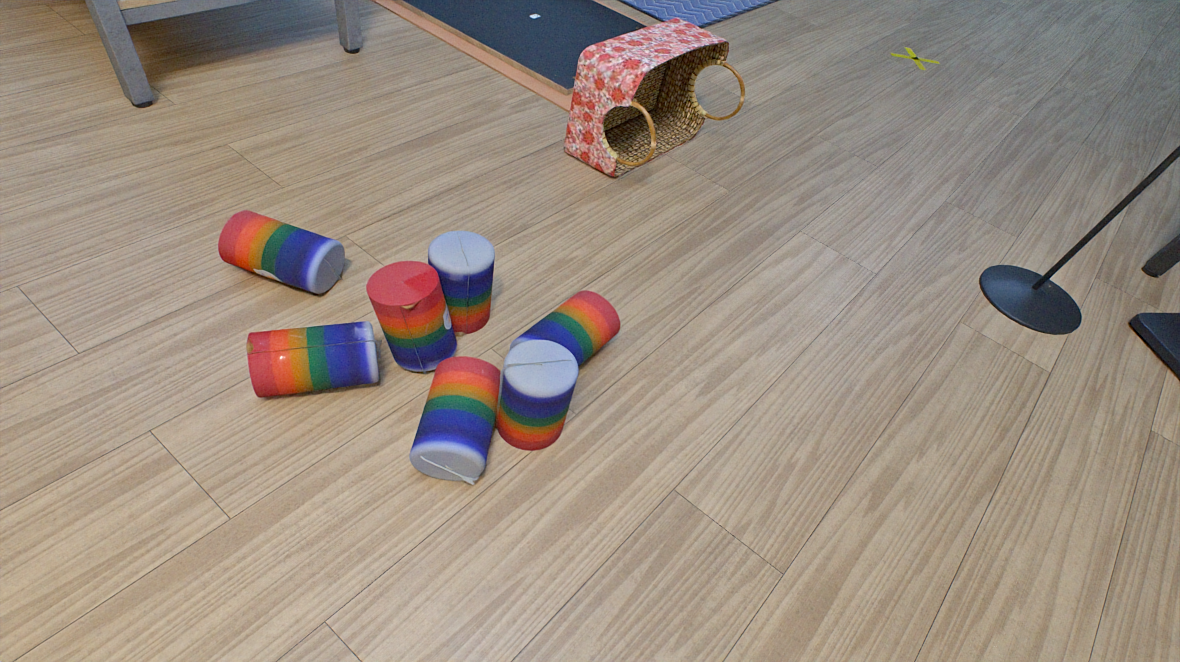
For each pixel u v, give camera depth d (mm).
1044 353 1308
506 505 893
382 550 824
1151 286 1542
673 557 883
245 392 944
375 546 826
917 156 1788
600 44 1333
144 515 804
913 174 1716
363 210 1255
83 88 1366
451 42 1767
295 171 1299
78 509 796
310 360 897
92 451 847
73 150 1231
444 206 1304
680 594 850
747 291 1283
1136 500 1089
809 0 2508
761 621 844
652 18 2130
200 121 1357
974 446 1109
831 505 981
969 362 1252
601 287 1221
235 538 804
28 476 813
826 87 1994
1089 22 2944
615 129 1601
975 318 1347
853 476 1024
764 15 2319
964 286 1416
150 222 1139
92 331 970
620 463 969
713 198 1483
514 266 1219
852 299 1321
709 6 2277
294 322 1044
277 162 1309
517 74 1708
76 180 1179
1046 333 1352
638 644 799
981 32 2594
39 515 784
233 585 768
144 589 749
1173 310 1490
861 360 1205
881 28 2431
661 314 1199
